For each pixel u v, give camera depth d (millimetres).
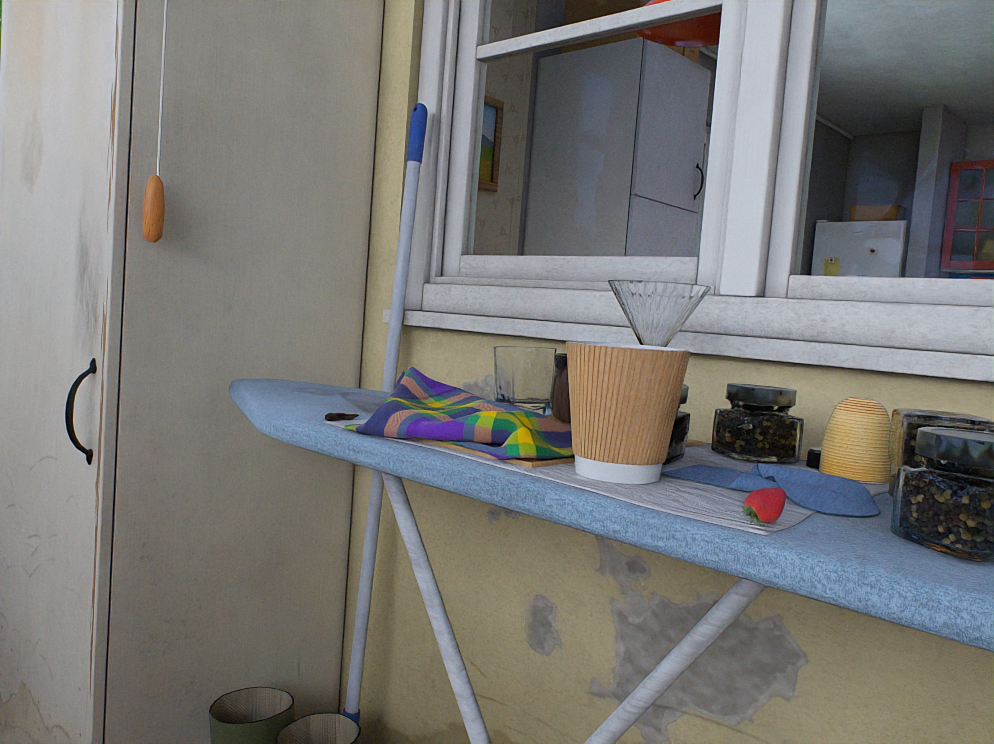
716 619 756
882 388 879
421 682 1388
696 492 642
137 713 1252
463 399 887
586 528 603
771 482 646
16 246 1441
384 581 1457
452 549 1337
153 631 1258
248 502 1356
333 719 1280
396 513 978
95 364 1195
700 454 841
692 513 565
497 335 1268
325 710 1521
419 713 1392
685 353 651
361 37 1426
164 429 1237
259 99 1296
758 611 975
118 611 1214
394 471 753
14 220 1448
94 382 1199
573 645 1165
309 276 1398
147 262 1192
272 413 916
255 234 1315
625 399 639
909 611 449
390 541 1445
